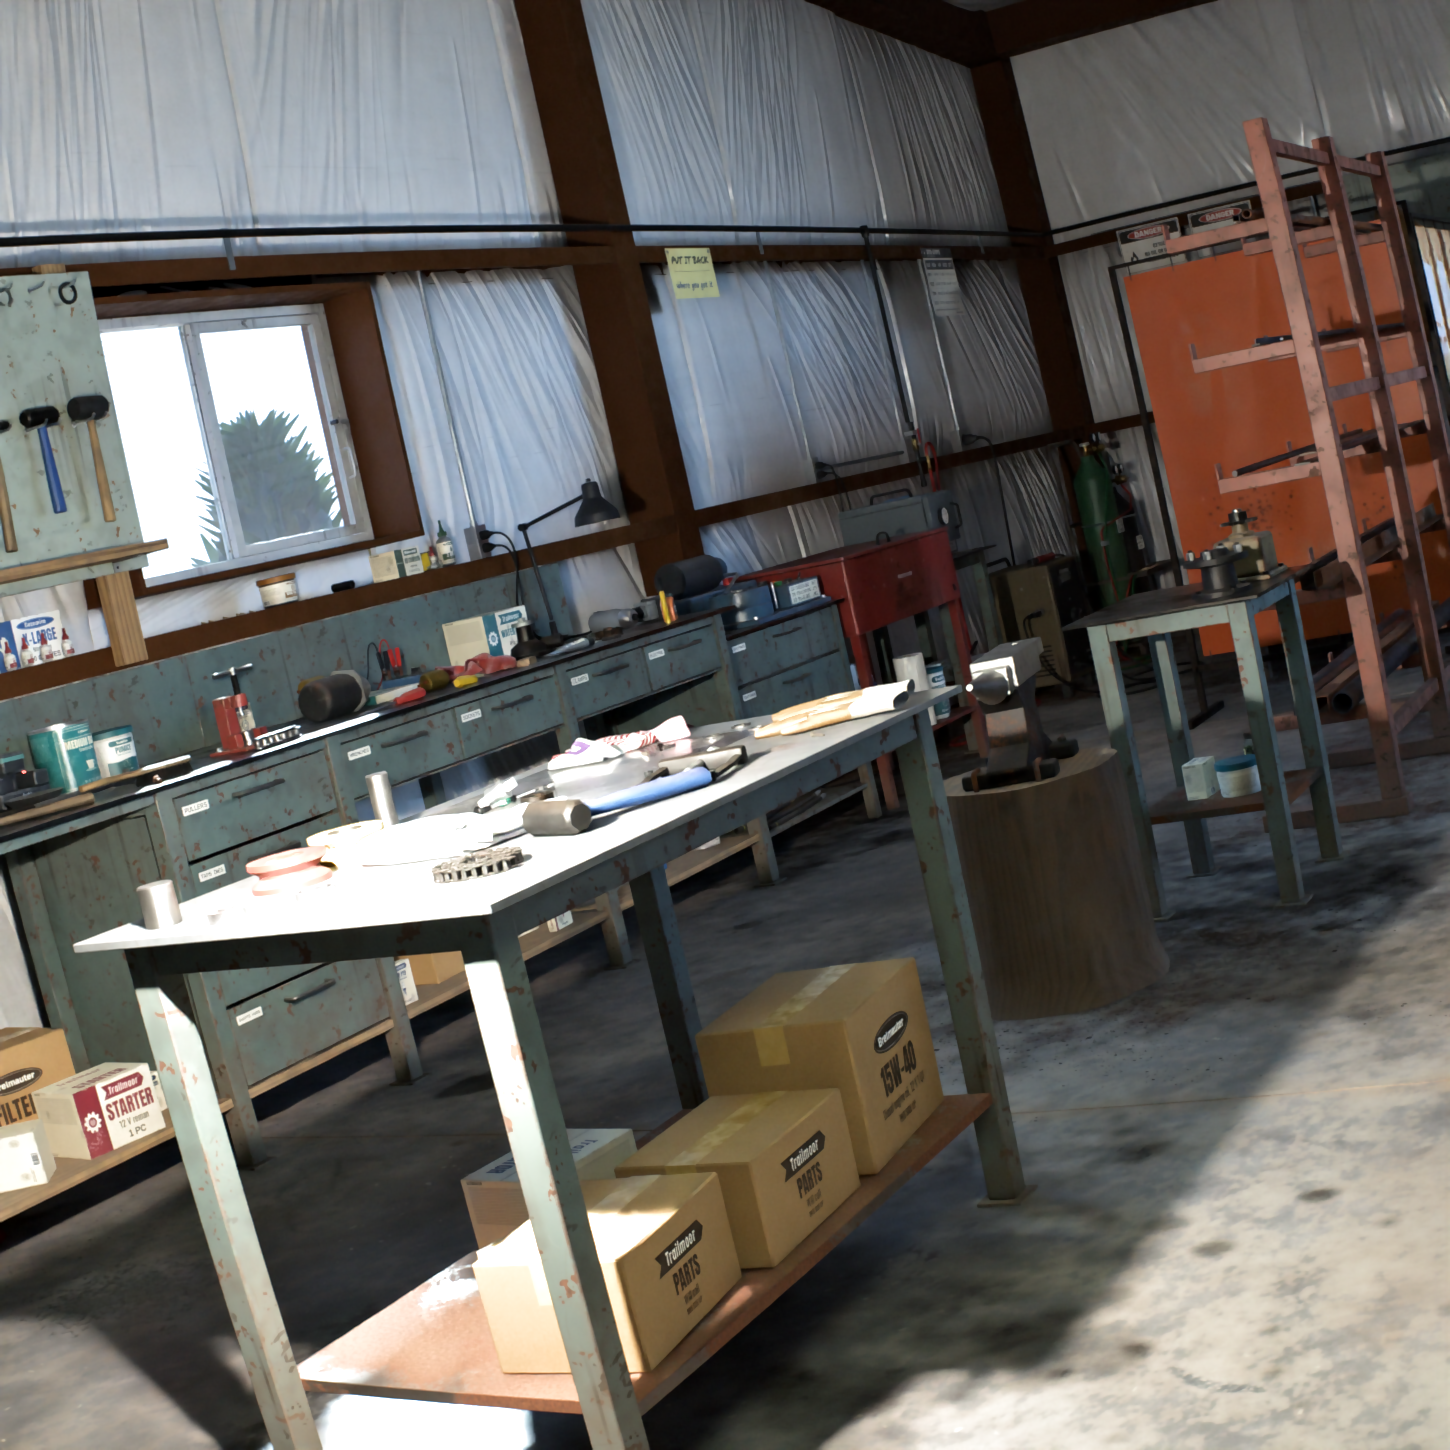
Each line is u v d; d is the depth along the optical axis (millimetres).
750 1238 2806
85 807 4348
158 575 5691
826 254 9069
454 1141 4515
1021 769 4507
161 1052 2646
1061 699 9705
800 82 9565
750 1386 2888
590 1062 4966
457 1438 2900
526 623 6283
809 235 9450
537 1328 2573
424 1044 5524
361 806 6305
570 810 2628
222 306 5991
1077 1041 4238
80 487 5161
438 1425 2961
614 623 6623
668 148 8433
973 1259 3187
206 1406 3191
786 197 9270
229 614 5987
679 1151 2900
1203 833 5440
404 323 6819
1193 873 5472
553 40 7557
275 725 5740
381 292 6758
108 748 4998
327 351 6436
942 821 3346
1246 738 5225
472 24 7368
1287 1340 2613
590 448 7640
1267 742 4873
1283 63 10683
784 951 5720
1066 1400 2608
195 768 4775
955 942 3360
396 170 6889
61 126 5574
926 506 8544
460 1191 4134
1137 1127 3621
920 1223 3403
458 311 7087
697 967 5760
